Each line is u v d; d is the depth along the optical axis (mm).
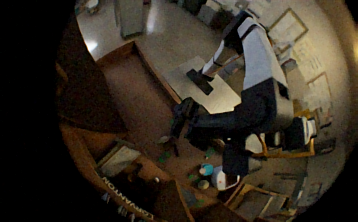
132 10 823
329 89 1286
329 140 1285
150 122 347
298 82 2163
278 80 99
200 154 376
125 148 164
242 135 113
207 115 189
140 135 296
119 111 286
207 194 257
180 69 560
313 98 1869
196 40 1998
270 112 80
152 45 1397
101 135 90
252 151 101
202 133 171
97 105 109
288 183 1108
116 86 320
